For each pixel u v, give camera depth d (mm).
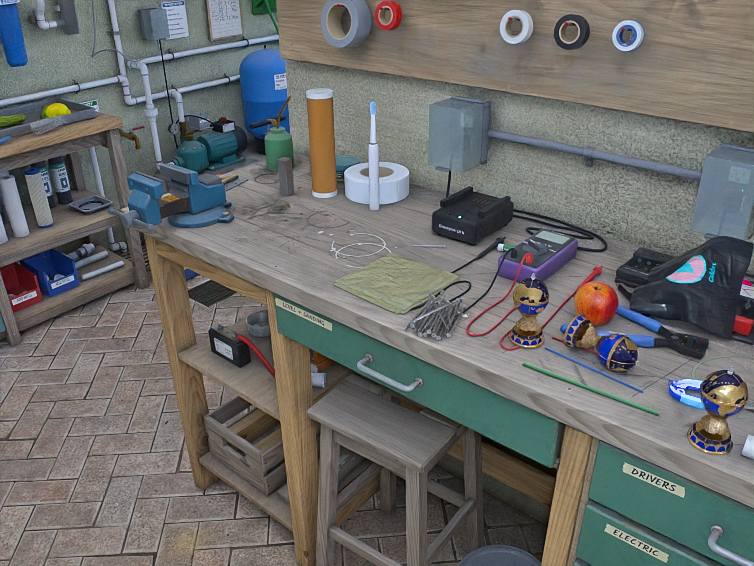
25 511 1902
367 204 1556
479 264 1278
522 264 1192
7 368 2538
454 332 1067
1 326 2613
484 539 1802
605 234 1394
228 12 3515
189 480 2012
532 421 978
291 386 1430
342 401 1455
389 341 1102
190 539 1814
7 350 2650
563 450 985
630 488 906
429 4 1412
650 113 1198
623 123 1279
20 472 2043
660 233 1314
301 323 1270
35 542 1802
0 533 1829
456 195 1411
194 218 1453
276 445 1739
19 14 2747
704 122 1142
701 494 834
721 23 1065
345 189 1597
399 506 1916
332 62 1656
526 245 1246
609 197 1355
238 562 1746
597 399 911
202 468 1938
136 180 1376
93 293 2942
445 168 1442
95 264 3122
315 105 1493
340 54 1629
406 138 1648
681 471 827
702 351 981
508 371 972
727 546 837
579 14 1213
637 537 930
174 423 2247
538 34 1280
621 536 948
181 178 1408
